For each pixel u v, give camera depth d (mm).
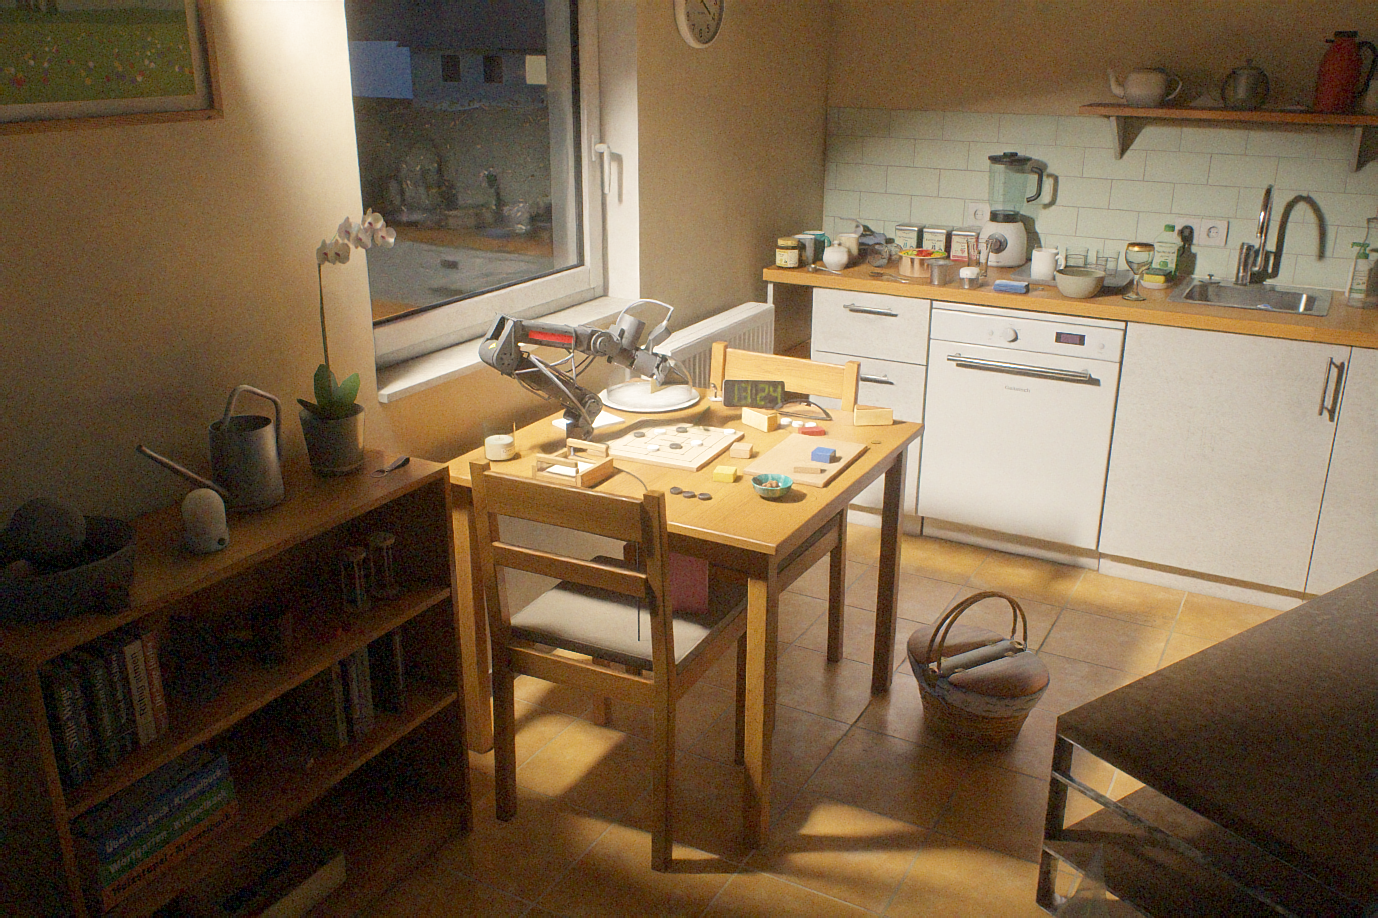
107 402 2073
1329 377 3413
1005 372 3862
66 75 1903
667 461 2751
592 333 2784
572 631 2582
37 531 1780
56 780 1743
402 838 2542
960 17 4185
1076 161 4135
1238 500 3632
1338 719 2316
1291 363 3450
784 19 4078
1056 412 3820
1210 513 3683
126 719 1894
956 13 4187
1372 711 2344
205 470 2280
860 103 4444
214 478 2166
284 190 2332
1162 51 3913
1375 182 3730
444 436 2879
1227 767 2164
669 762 2487
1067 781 2332
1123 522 3821
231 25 2164
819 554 3161
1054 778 2374
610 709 3098
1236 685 2434
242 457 2134
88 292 2007
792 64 4189
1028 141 4192
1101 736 2256
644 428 2975
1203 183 3964
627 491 2606
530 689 3265
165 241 2120
